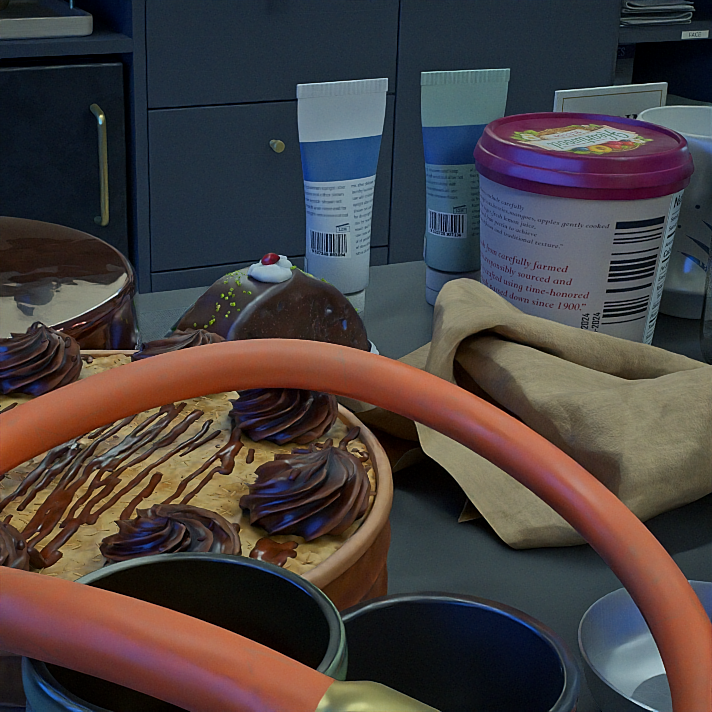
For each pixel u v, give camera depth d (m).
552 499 0.469
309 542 0.430
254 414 0.493
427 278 0.815
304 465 0.438
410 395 0.488
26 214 1.932
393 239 2.205
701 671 0.400
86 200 1.963
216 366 0.483
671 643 0.413
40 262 0.662
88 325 0.599
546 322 0.613
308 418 0.495
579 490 0.463
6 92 1.861
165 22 1.920
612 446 0.551
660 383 0.569
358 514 0.443
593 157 0.684
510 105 2.212
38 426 0.449
